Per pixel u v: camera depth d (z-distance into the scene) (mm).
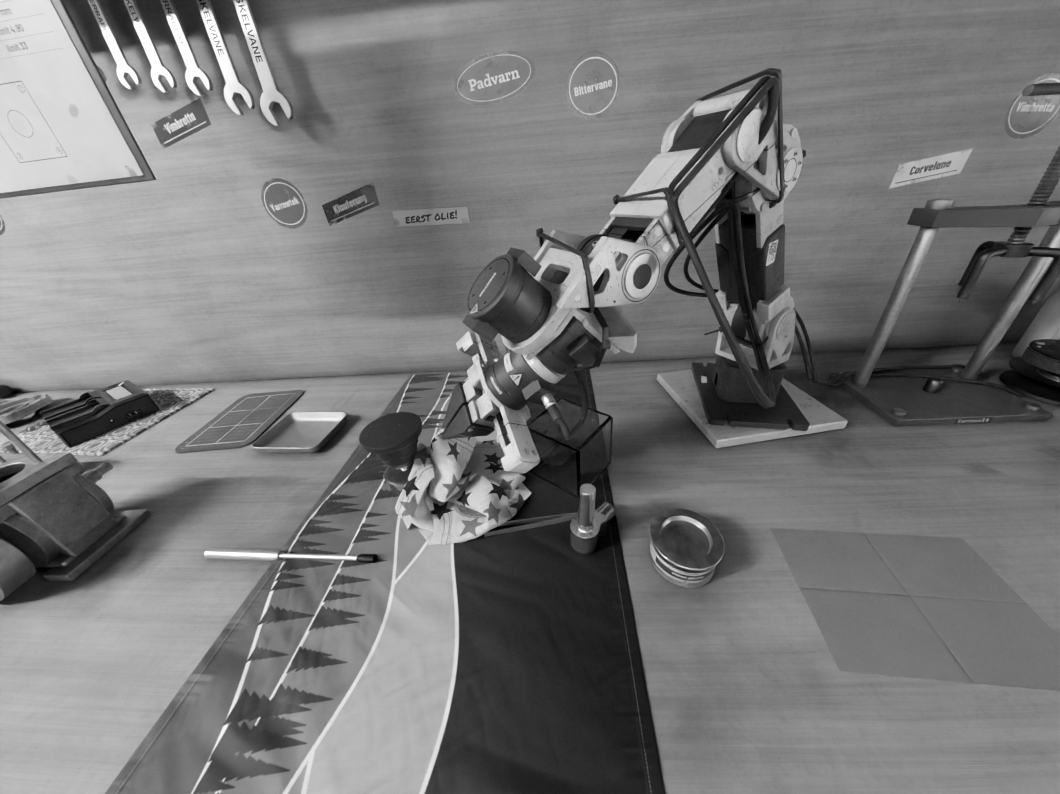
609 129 511
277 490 463
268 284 650
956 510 362
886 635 272
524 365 314
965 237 566
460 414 354
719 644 276
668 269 441
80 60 314
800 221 564
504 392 329
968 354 635
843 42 452
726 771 217
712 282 620
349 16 456
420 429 385
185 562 377
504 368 326
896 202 545
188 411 666
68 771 235
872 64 461
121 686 279
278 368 746
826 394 560
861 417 504
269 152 540
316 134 526
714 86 481
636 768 220
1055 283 598
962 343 662
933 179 526
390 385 697
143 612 331
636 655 274
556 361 308
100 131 343
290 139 530
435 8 450
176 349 730
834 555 331
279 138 530
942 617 279
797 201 550
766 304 419
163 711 263
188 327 702
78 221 601
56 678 286
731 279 437
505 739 237
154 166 554
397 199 569
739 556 338
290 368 745
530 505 411
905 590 299
